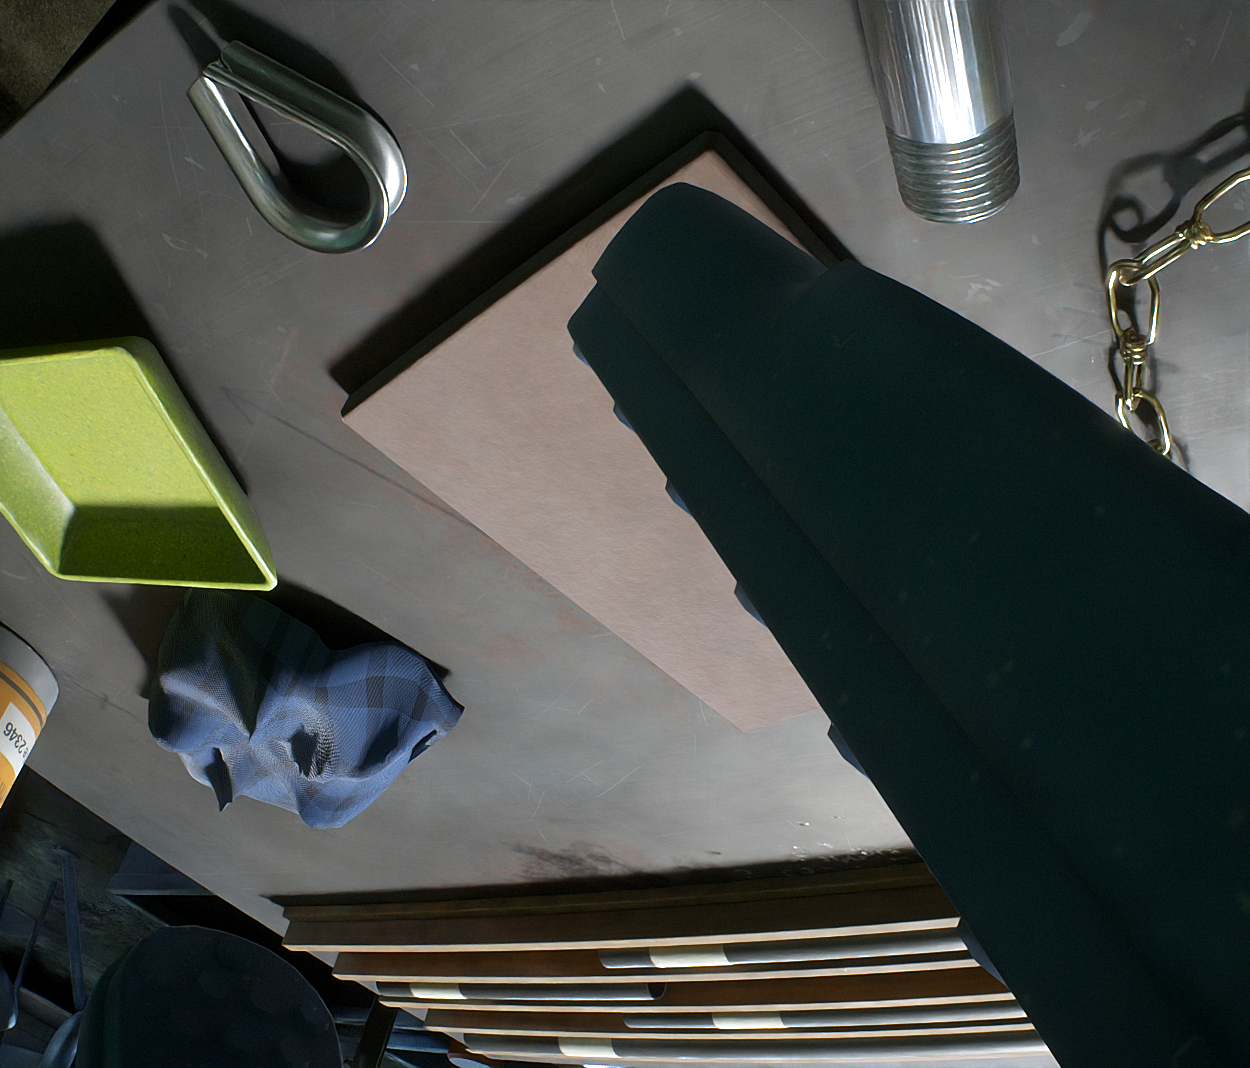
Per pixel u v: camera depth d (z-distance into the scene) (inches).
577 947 18.71
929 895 15.46
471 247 9.22
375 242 9.37
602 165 8.38
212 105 8.10
